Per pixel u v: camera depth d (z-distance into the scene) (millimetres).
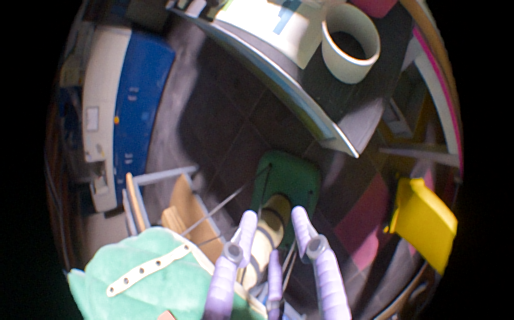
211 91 1245
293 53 169
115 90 938
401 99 393
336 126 152
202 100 1307
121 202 1881
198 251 218
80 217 923
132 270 100
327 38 104
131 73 1063
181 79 1487
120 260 102
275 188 821
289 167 775
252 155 1081
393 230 469
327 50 120
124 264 100
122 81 1001
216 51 1196
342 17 105
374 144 654
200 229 1072
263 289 873
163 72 1494
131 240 156
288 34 168
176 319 86
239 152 1134
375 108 122
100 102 779
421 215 219
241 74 1080
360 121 135
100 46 431
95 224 1438
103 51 509
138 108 1444
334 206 814
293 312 815
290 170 773
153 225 1217
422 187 308
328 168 826
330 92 152
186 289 129
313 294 885
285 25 168
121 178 1680
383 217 617
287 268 997
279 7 168
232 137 1157
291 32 166
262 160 862
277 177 812
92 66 443
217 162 1252
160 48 1228
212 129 1258
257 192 879
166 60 1417
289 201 759
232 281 59
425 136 360
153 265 131
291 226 786
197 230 1096
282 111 949
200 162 1364
